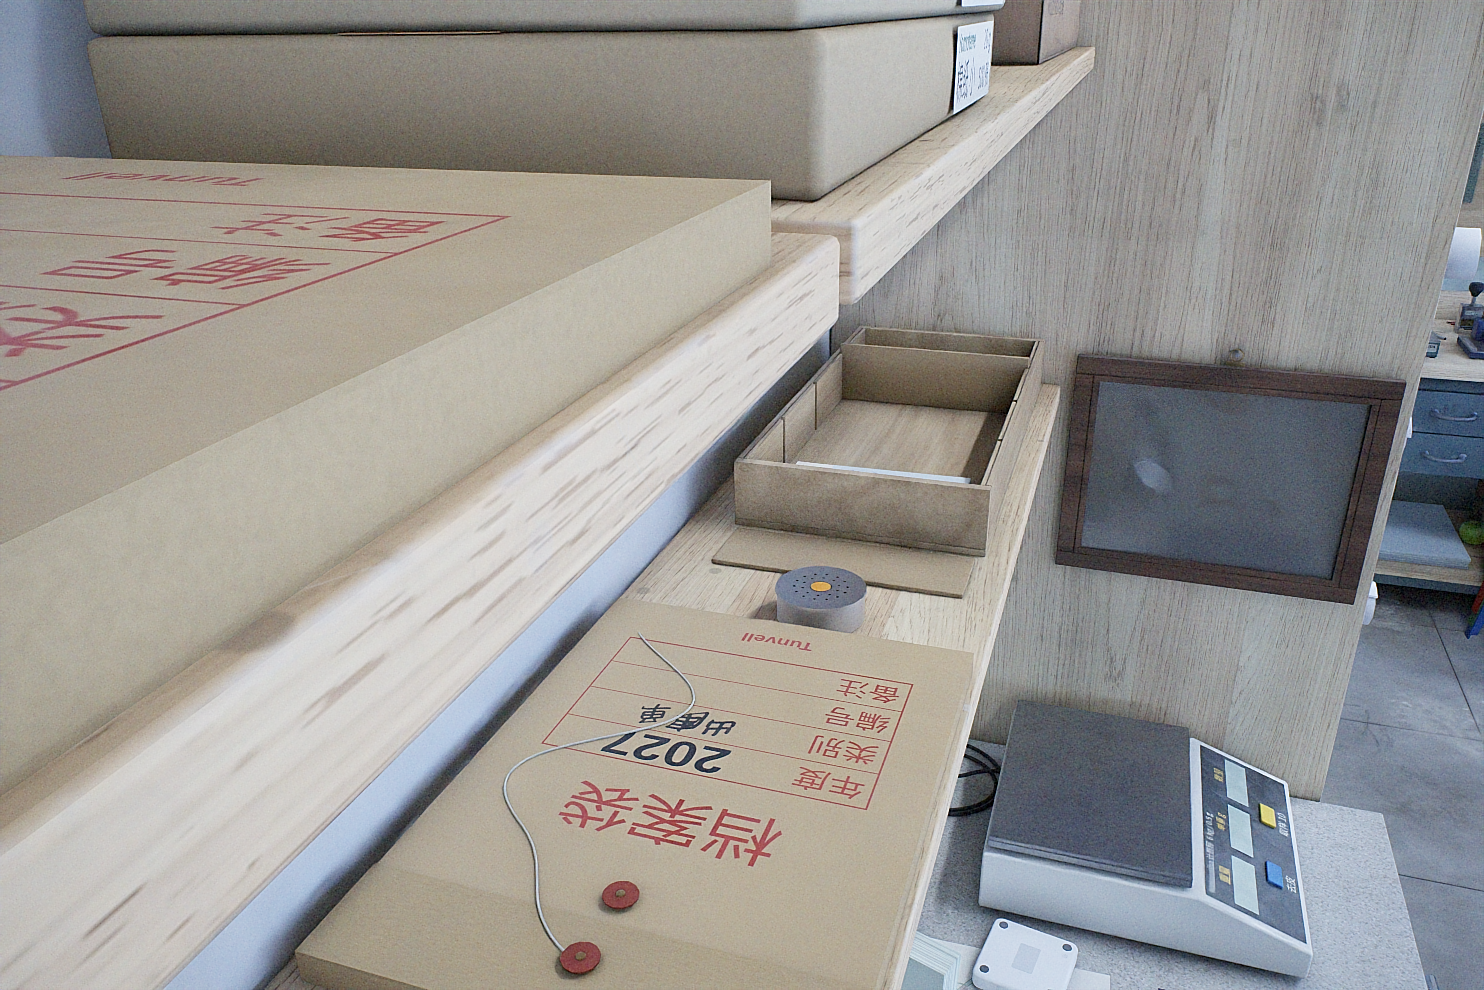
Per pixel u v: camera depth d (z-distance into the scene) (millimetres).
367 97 310
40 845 72
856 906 505
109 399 99
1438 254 1069
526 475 126
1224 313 1152
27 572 74
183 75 327
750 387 198
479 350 123
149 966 81
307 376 104
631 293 158
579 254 152
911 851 537
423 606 109
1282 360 1151
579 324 144
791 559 845
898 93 350
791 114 276
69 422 93
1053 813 1165
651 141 290
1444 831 2589
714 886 518
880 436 1073
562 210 184
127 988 80
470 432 123
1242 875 1123
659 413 160
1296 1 1028
